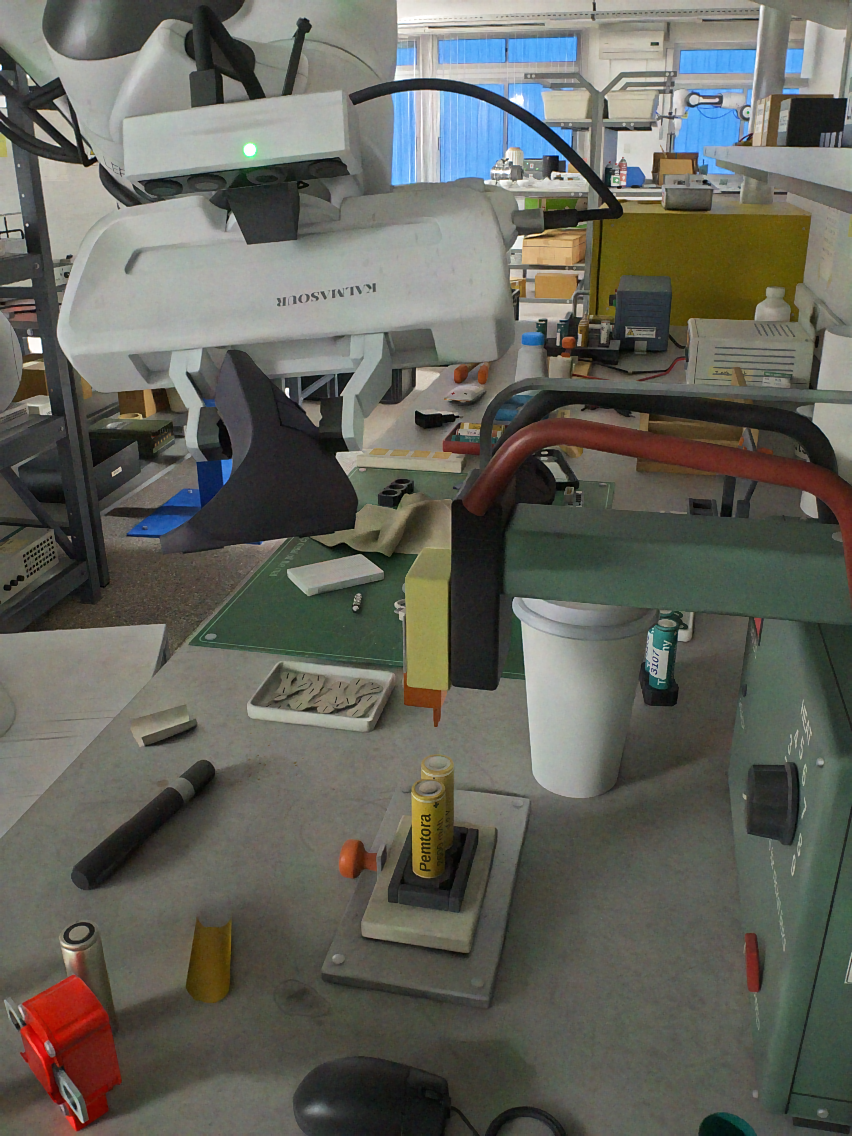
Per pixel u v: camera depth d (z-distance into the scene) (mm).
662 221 2345
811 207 2377
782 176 1099
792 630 447
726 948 528
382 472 1296
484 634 476
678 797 652
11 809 783
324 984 508
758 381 1649
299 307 412
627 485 1247
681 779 671
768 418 469
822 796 357
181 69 410
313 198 425
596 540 450
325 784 669
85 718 908
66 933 455
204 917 553
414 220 424
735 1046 469
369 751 706
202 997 499
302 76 432
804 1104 412
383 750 707
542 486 1147
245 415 383
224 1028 482
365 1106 420
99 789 665
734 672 805
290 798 655
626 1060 463
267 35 453
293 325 410
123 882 580
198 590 3124
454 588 470
